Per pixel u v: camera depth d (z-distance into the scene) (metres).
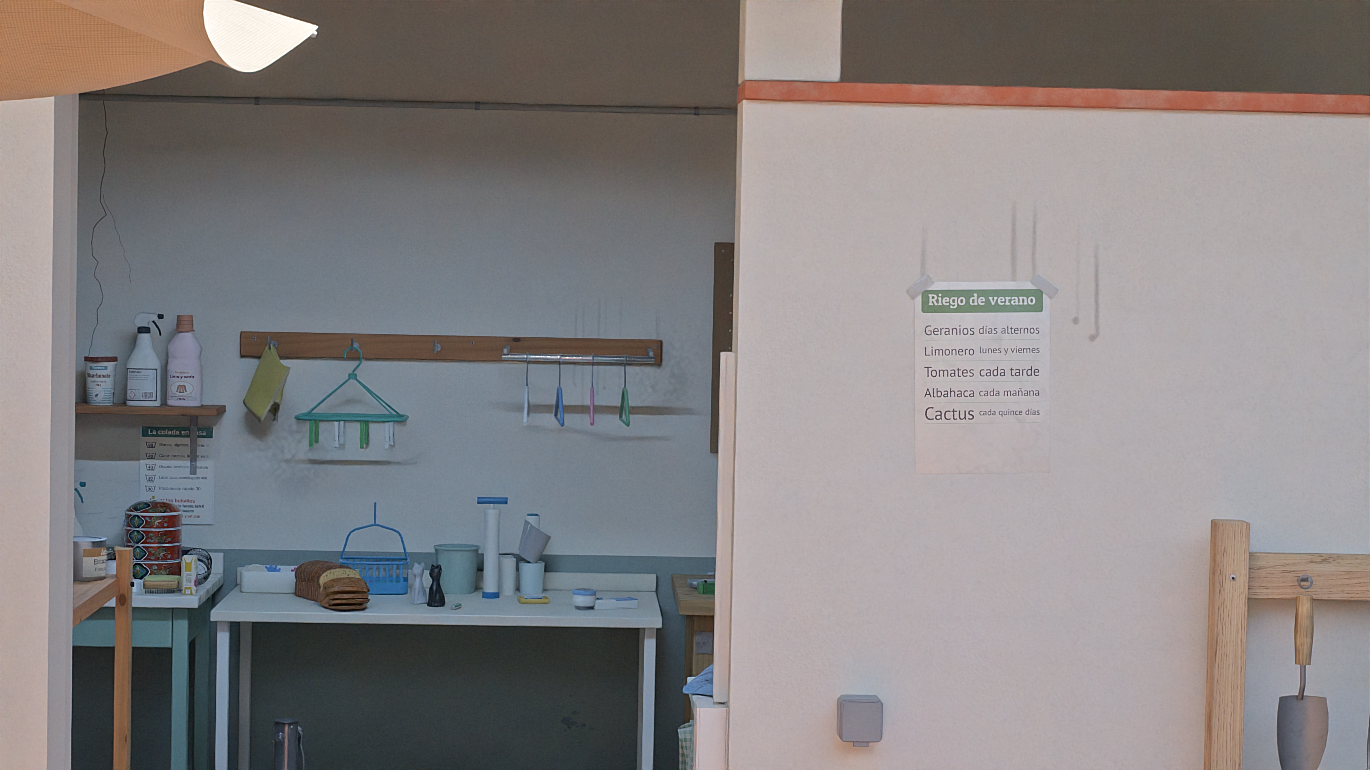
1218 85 7.983
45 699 4.287
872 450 4.321
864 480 4.322
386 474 7.939
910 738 4.343
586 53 7.907
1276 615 4.358
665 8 7.910
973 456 4.326
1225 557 4.264
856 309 4.310
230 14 2.904
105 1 2.387
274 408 7.822
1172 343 4.332
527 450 7.952
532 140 7.912
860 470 4.321
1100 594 4.345
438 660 7.968
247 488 7.925
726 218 7.944
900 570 4.331
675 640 7.993
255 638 7.945
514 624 7.376
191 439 7.905
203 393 7.908
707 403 7.966
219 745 7.384
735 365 4.359
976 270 4.314
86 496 7.908
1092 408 4.331
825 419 4.315
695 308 7.952
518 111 7.907
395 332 7.922
